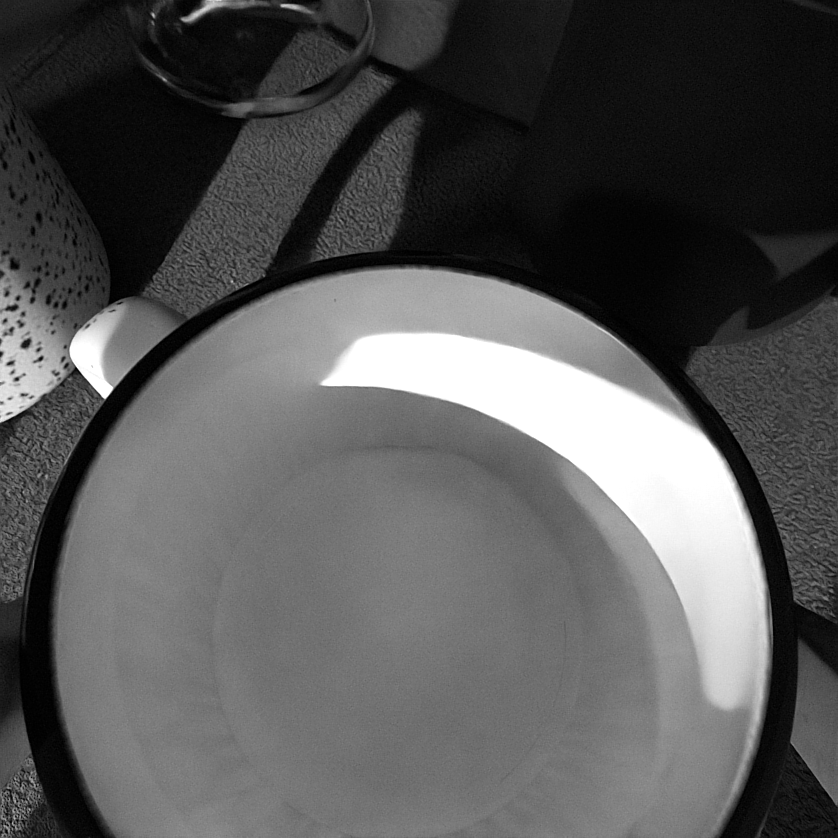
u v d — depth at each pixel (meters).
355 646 0.150
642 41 0.127
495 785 0.139
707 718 0.086
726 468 0.092
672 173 0.137
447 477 0.164
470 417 0.140
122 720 0.085
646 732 0.099
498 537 0.161
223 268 0.194
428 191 0.207
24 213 0.143
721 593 0.091
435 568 0.157
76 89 0.216
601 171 0.148
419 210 0.205
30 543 0.163
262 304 0.100
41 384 0.167
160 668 0.105
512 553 0.159
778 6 0.108
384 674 0.148
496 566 0.158
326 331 0.109
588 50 0.141
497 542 0.160
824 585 0.165
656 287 0.161
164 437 0.099
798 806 0.148
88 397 0.178
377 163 0.211
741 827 0.076
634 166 0.141
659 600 0.108
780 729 0.080
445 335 0.114
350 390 0.131
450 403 0.137
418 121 0.217
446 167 0.211
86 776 0.076
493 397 0.129
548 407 0.120
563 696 0.144
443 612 0.153
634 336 0.099
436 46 0.231
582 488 0.129
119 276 0.192
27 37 0.224
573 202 0.160
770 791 0.078
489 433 0.143
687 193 0.138
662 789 0.084
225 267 0.195
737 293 0.158
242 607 0.151
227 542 0.143
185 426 0.102
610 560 0.128
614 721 0.113
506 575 0.157
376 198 0.206
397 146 0.213
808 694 0.084
